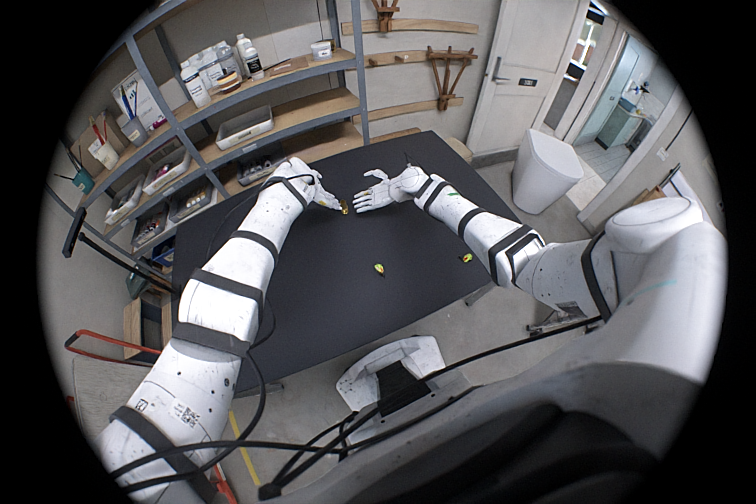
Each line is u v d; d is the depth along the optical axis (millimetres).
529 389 83
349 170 950
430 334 1400
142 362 1044
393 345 1075
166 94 613
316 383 1266
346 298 682
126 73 369
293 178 388
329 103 949
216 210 881
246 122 922
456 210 456
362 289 695
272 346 613
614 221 124
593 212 1635
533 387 81
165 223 940
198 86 535
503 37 902
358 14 534
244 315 214
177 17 336
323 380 1275
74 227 239
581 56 2878
